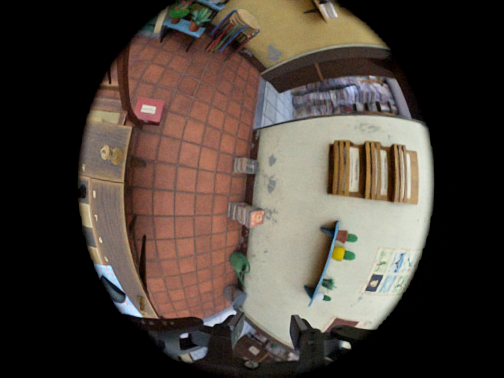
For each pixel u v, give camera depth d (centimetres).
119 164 12.3
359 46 37.8
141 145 55.6
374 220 49.8
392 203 39.8
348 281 52.8
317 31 54.0
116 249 9.8
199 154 96.2
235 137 125.4
